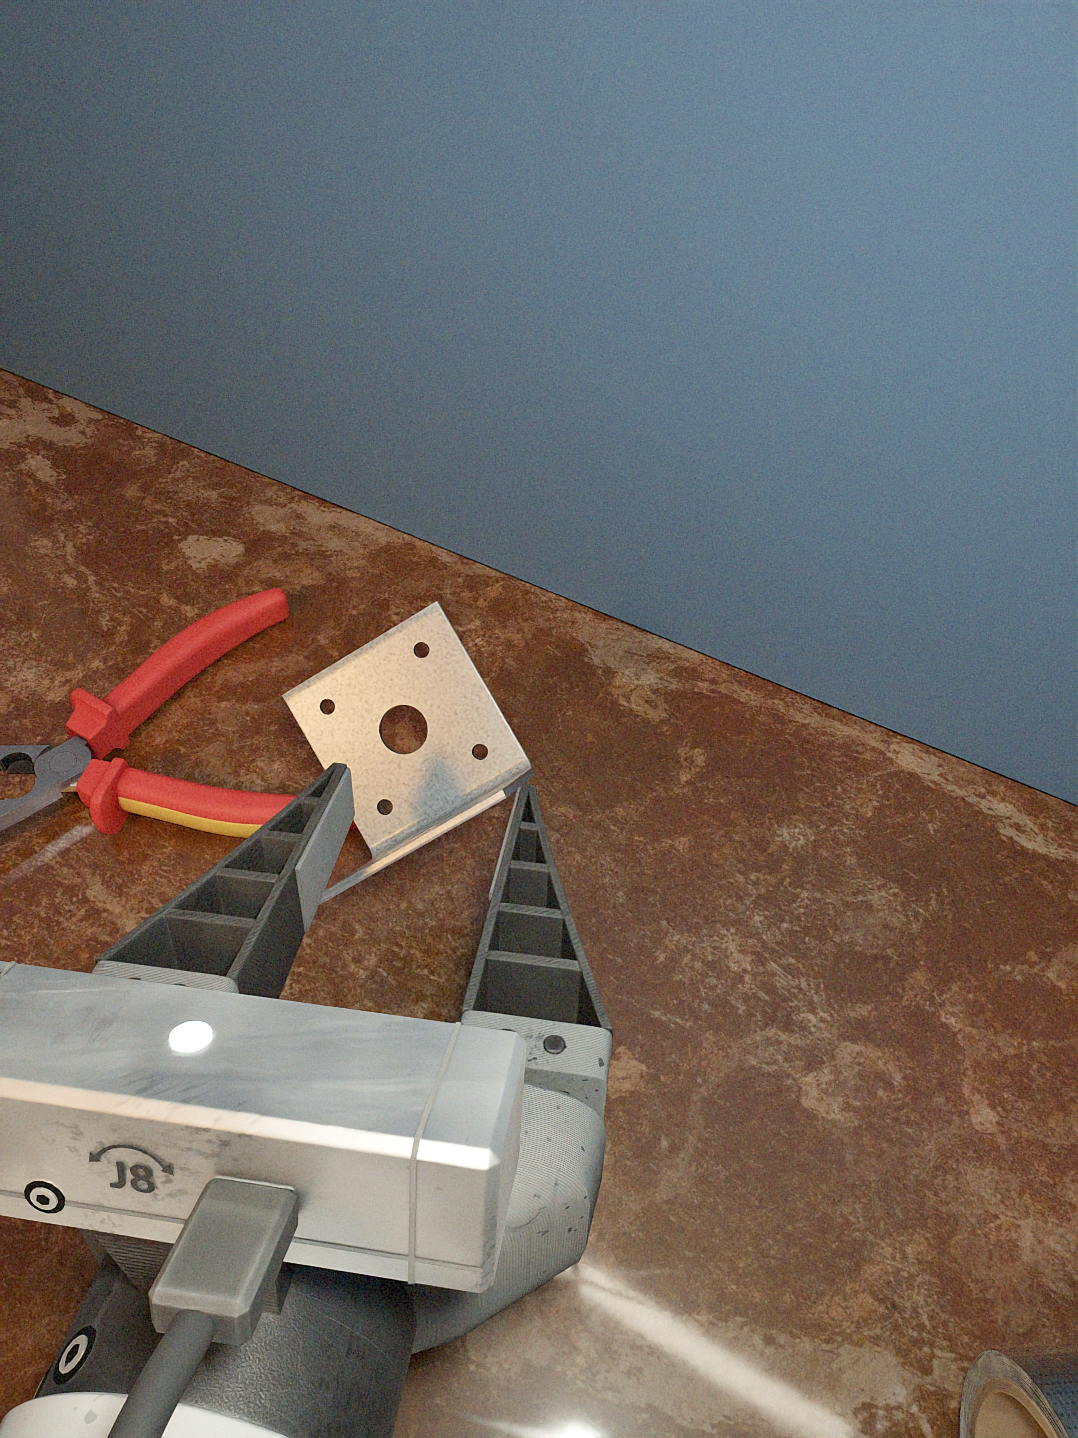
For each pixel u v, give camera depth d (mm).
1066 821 425
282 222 417
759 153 305
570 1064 212
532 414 424
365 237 402
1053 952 392
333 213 401
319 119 373
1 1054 141
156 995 153
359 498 525
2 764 427
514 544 489
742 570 428
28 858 418
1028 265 290
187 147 414
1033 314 299
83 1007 150
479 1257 136
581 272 364
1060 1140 352
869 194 298
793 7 274
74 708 444
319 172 390
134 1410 107
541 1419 307
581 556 472
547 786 437
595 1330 320
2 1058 140
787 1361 315
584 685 468
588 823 426
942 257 300
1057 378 308
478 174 357
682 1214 339
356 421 483
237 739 452
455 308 405
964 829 423
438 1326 192
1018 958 390
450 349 421
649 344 372
